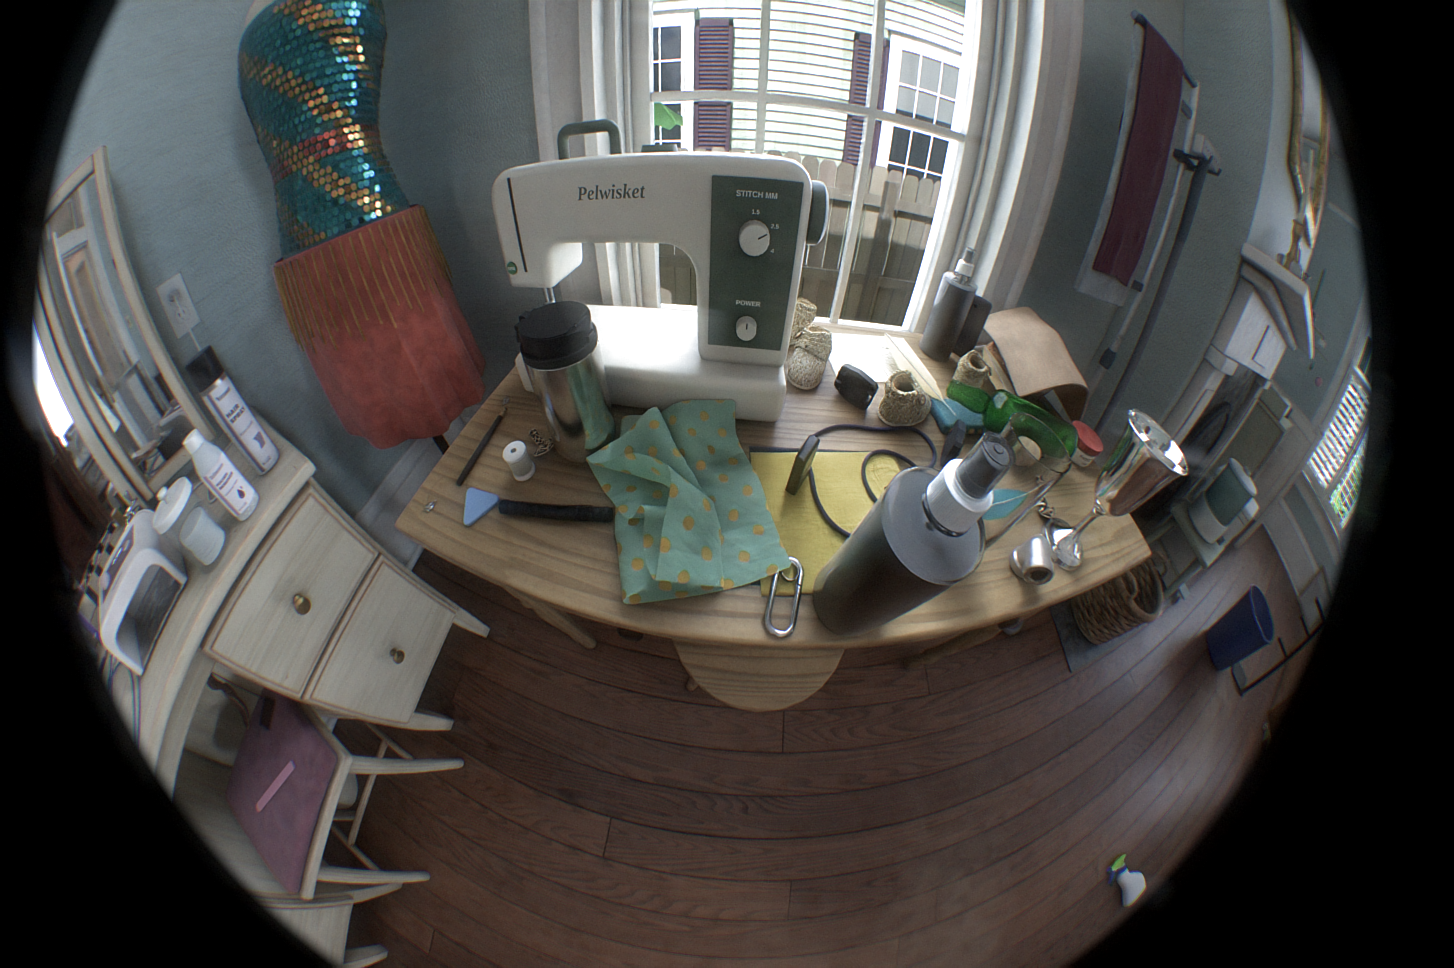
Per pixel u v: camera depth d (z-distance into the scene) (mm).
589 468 338
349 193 285
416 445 853
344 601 269
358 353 356
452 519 264
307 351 339
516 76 467
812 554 260
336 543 283
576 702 560
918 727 459
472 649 607
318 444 493
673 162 276
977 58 372
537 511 275
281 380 391
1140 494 120
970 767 322
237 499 138
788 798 383
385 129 515
